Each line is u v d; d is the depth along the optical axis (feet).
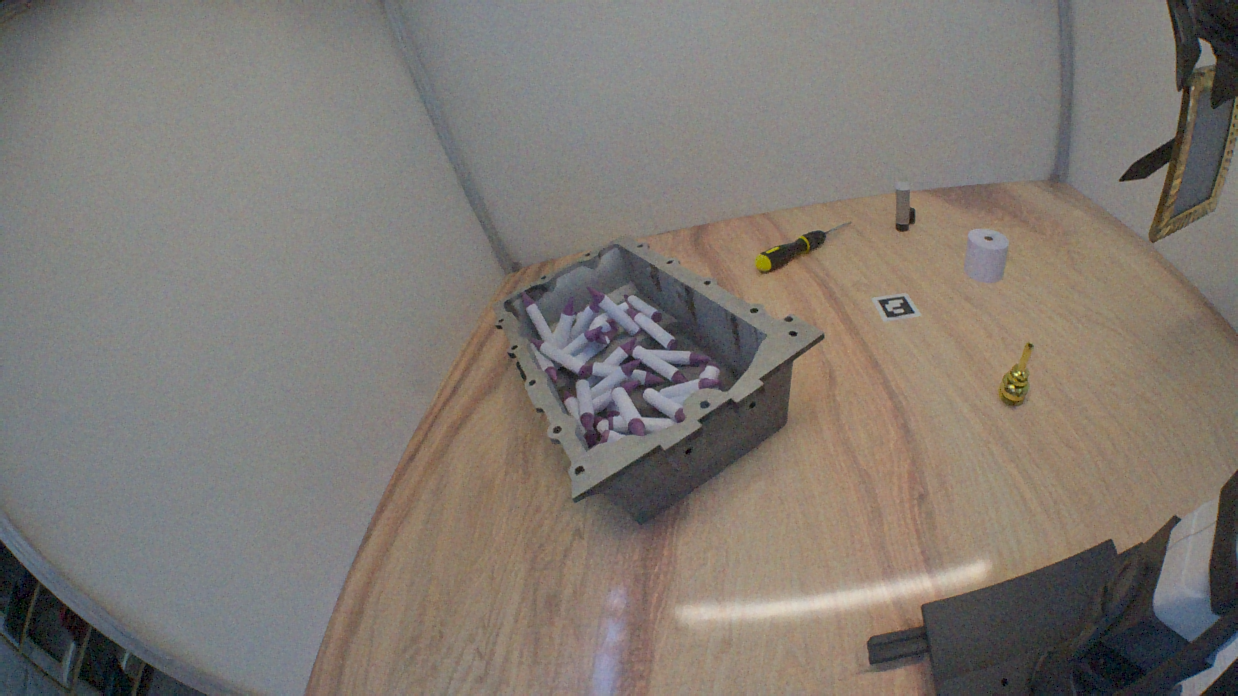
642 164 2.621
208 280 1.023
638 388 1.783
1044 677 0.460
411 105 2.209
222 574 0.882
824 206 2.610
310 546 1.283
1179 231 1.051
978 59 1.787
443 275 2.451
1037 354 1.249
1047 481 0.915
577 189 2.770
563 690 0.952
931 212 2.216
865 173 2.468
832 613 0.928
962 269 1.751
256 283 1.235
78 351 0.511
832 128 2.313
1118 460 0.815
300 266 1.454
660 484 1.218
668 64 2.184
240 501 1.041
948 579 0.867
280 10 1.155
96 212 0.548
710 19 1.979
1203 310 0.893
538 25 2.058
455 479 1.693
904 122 2.193
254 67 1.106
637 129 2.470
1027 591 0.680
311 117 1.474
